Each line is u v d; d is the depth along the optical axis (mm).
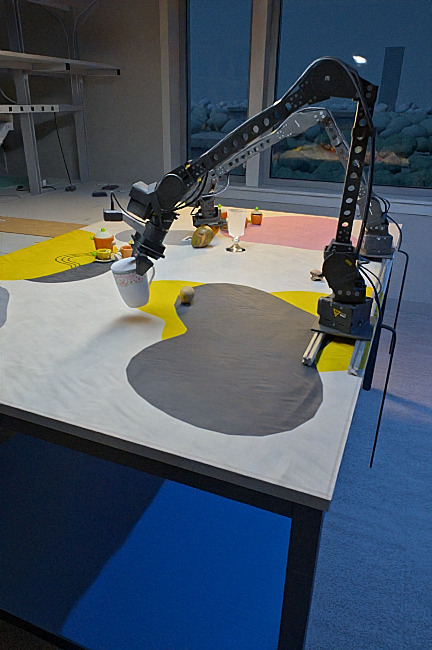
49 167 4257
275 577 1335
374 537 1751
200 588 1301
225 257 1764
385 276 1603
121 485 1641
